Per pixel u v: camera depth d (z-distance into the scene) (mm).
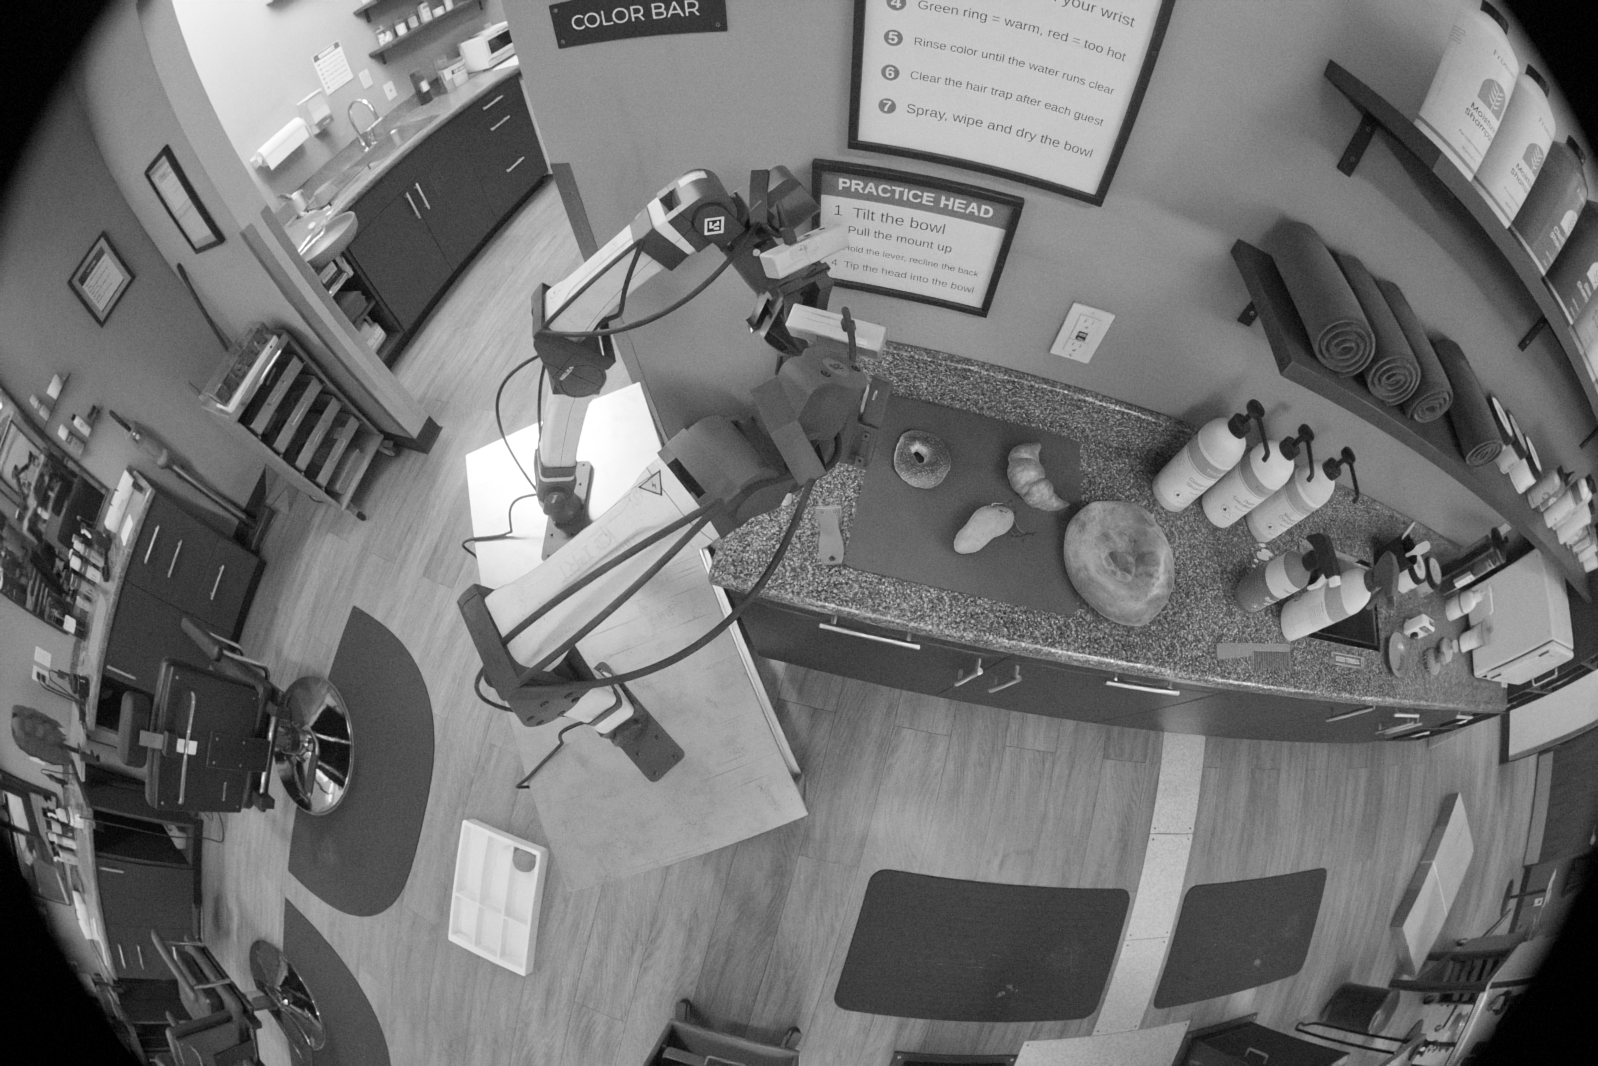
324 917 1075
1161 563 754
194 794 637
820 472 413
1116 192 514
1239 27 257
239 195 732
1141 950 1134
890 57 446
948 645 929
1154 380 763
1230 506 774
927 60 439
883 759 1490
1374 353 347
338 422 1725
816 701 1570
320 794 1298
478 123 2074
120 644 783
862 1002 1138
